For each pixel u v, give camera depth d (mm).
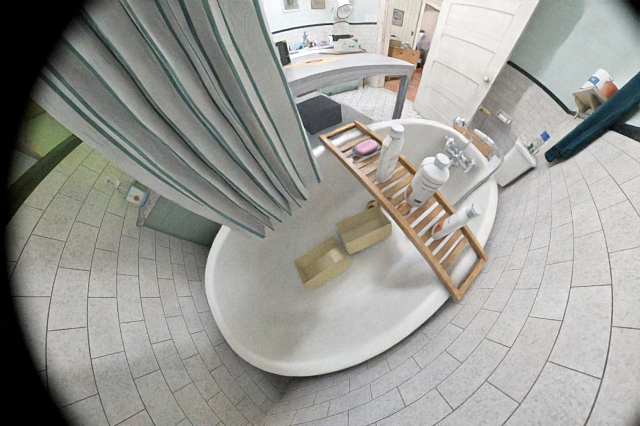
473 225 495
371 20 738
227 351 287
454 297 339
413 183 364
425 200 384
